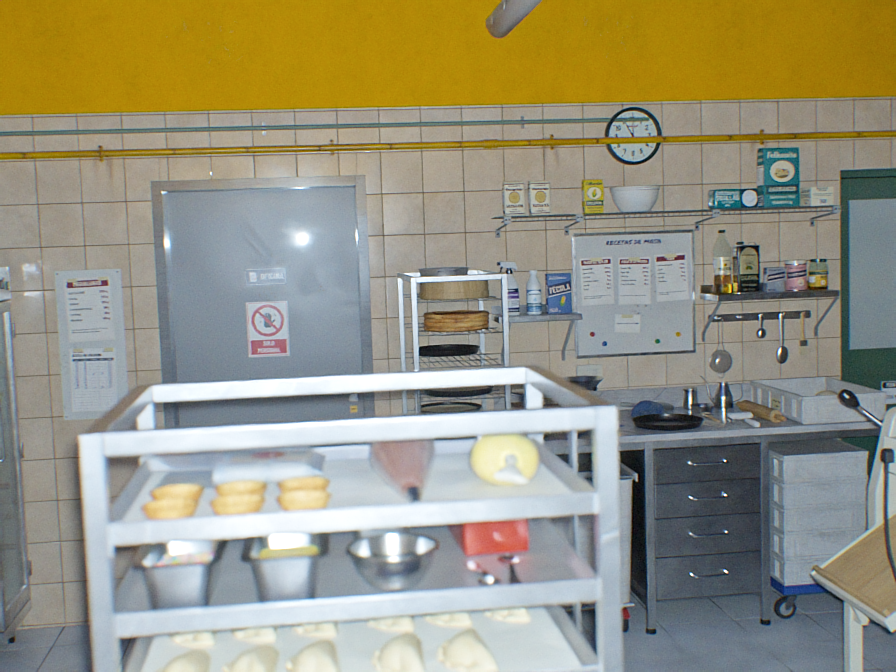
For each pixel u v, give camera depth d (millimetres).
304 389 1754
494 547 1606
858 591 3106
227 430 1310
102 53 5254
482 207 5532
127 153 5247
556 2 5498
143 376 5395
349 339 5707
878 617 2985
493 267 5563
